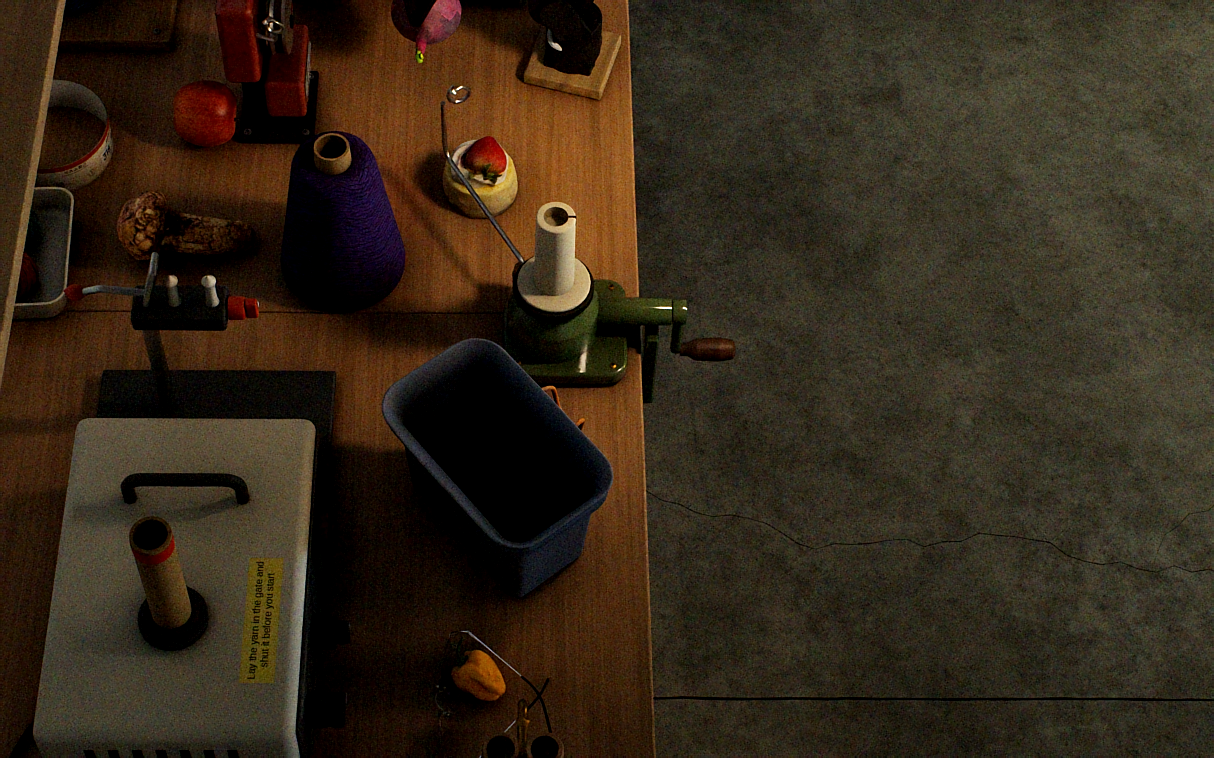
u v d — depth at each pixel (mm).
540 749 1720
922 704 2852
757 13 3560
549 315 2024
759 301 3222
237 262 2159
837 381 3144
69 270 2131
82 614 1798
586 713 1890
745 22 3548
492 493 2011
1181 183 3381
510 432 1974
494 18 2362
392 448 2040
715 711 2836
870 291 3240
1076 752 2820
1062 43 3545
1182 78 3509
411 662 1913
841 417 3108
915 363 3167
